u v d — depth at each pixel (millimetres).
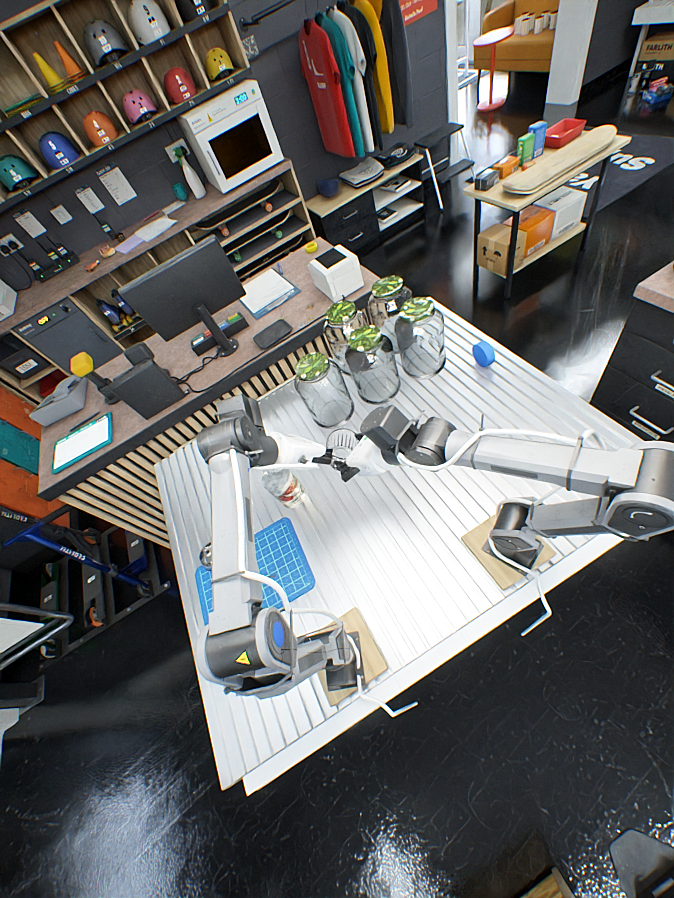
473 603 737
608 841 1085
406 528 861
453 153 3469
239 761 703
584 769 1178
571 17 3306
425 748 1318
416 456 557
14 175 2077
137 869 1363
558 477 432
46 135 2076
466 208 3204
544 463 440
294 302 1464
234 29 2079
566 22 3357
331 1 2409
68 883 1400
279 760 689
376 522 891
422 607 770
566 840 1109
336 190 2988
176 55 2236
